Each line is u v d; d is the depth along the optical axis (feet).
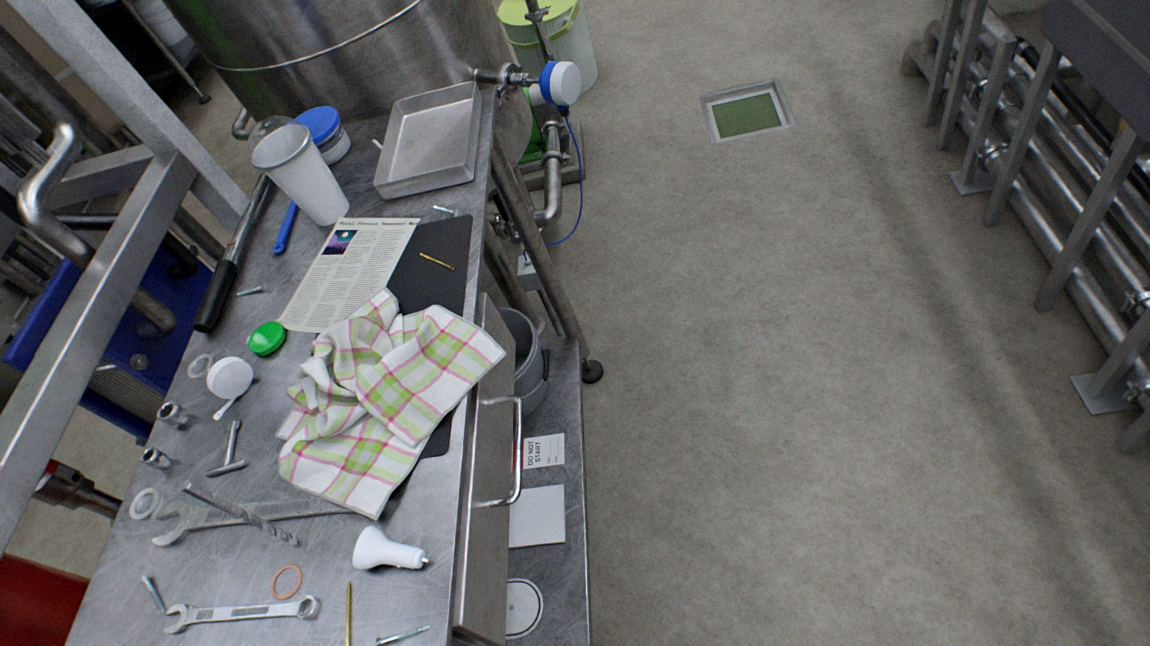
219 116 10.884
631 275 6.329
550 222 5.987
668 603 4.423
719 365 5.465
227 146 10.140
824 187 6.388
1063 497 4.184
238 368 2.530
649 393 5.473
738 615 4.266
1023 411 4.587
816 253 5.919
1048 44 4.242
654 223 6.682
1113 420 4.388
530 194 7.478
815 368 5.219
